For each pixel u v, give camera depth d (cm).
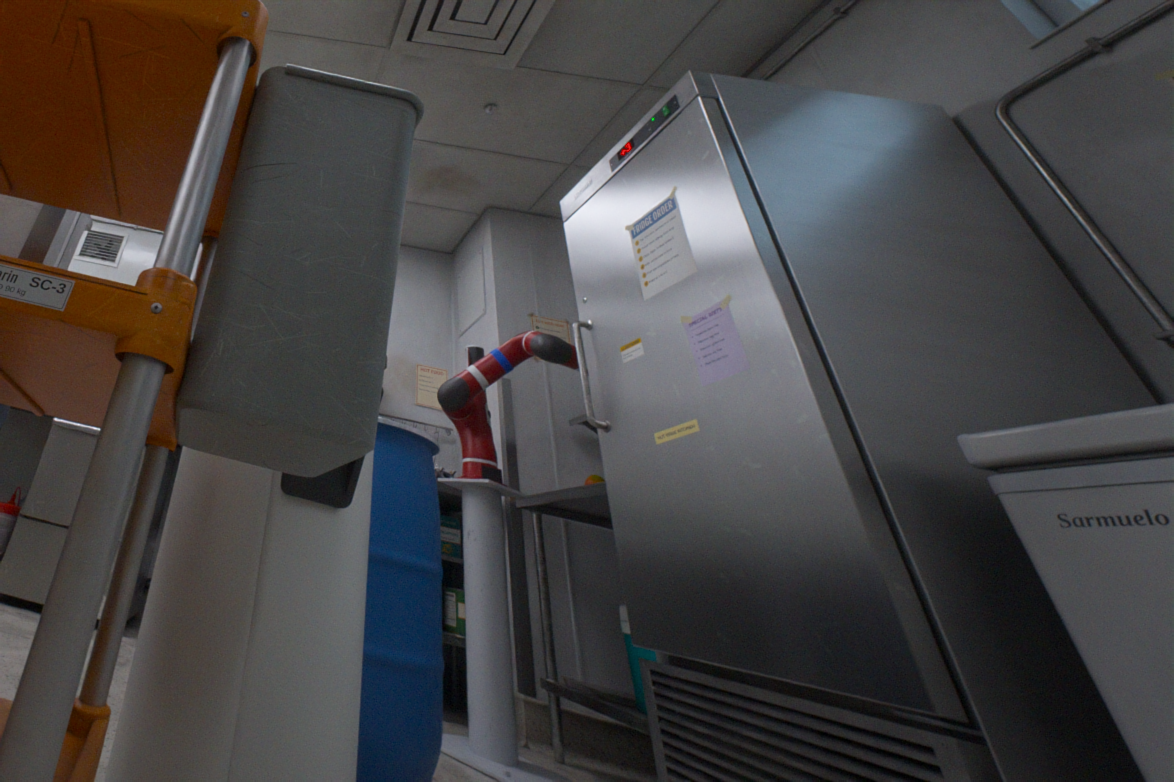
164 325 37.2
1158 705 71.8
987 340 117.6
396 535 116.6
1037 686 85.7
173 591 75.9
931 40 166.9
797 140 149.1
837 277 125.7
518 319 303.6
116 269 391.7
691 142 158.0
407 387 347.2
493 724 174.0
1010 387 112.0
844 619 98.4
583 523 248.6
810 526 107.0
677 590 134.8
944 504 99.9
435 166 325.1
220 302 49.7
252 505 77.3
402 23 246.1
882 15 182.7
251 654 67.9
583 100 263.0
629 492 157.1
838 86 193.3
